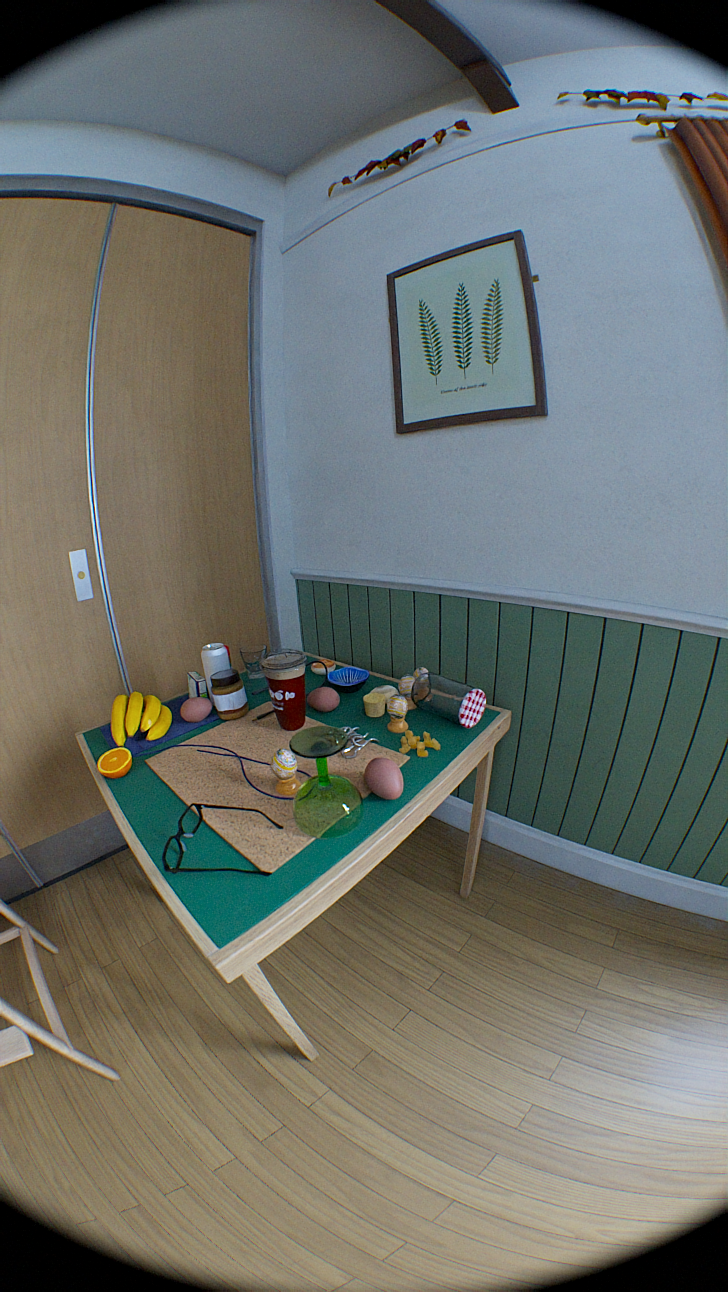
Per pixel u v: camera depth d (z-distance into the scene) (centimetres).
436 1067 53.9
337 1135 36.9
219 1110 39.6
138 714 74.4
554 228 57.0
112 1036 51.7
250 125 56.5
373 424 114.9
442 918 98.7
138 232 72.3
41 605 91.3
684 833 80.3
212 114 44.8
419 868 119.1
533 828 115.0
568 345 70.5
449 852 125.0
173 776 64.7
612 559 81.7
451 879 113.2
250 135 62.7
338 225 93.4
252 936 35.8
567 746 101.2
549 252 61.5
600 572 84.6
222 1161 25.9
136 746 74.3
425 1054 57.7
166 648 127.3
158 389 103.3
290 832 52.5
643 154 28.2
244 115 49.8
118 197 57.7
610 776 93.9
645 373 61.8
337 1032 64.6
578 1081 42.1
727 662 67.3
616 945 77.2
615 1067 42.3
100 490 98.7
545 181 49.7
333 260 101.0
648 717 83.6
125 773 63.3
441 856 123.6
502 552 100.6
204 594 135.5
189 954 83.7
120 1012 59.7
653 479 69.6
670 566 72.7
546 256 62.6
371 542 129.6
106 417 93.3
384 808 57.8
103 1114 28.3
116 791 59.7
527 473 89.4
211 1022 63.7
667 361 57.2
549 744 105.2
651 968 65.9
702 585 68.5
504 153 49.7
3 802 84.0
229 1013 67.3
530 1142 29.7
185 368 107.9
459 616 114.6
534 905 98.3
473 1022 64.9
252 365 125.7
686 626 72.1
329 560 145.3
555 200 51.9
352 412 118.6
